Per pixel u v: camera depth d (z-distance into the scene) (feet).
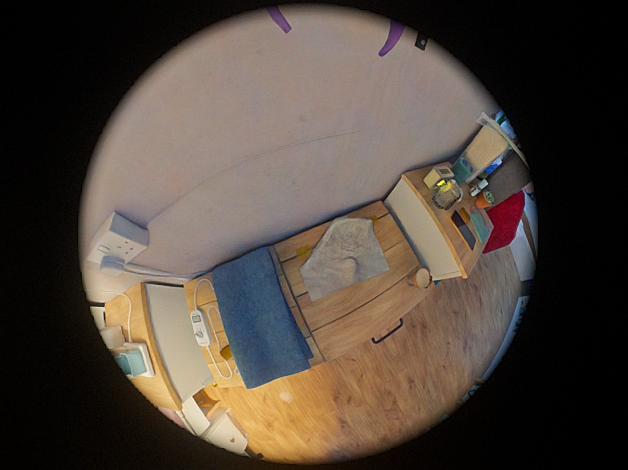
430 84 0.392
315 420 1.524
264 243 1.534
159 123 0.237
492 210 1.509
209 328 1.143
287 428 1.394
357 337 1.144
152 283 1.041
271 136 0.538
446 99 0.492
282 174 0.785
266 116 0.443
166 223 0.613
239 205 0.844
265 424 1.417
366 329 1.170
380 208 1.684
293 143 0.622
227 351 1.026
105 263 0.298
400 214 1.625
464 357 1.684
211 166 0.519
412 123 0.708
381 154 0.958
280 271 1.409
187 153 0.401
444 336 2.106
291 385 1.951
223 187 0.660
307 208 1.272
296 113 0.479
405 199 1.446
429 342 2.119
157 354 0.575
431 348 2.045
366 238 1.529
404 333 2.300
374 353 2.189
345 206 1.595
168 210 0.557
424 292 1.270
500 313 1.881
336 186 1.143
